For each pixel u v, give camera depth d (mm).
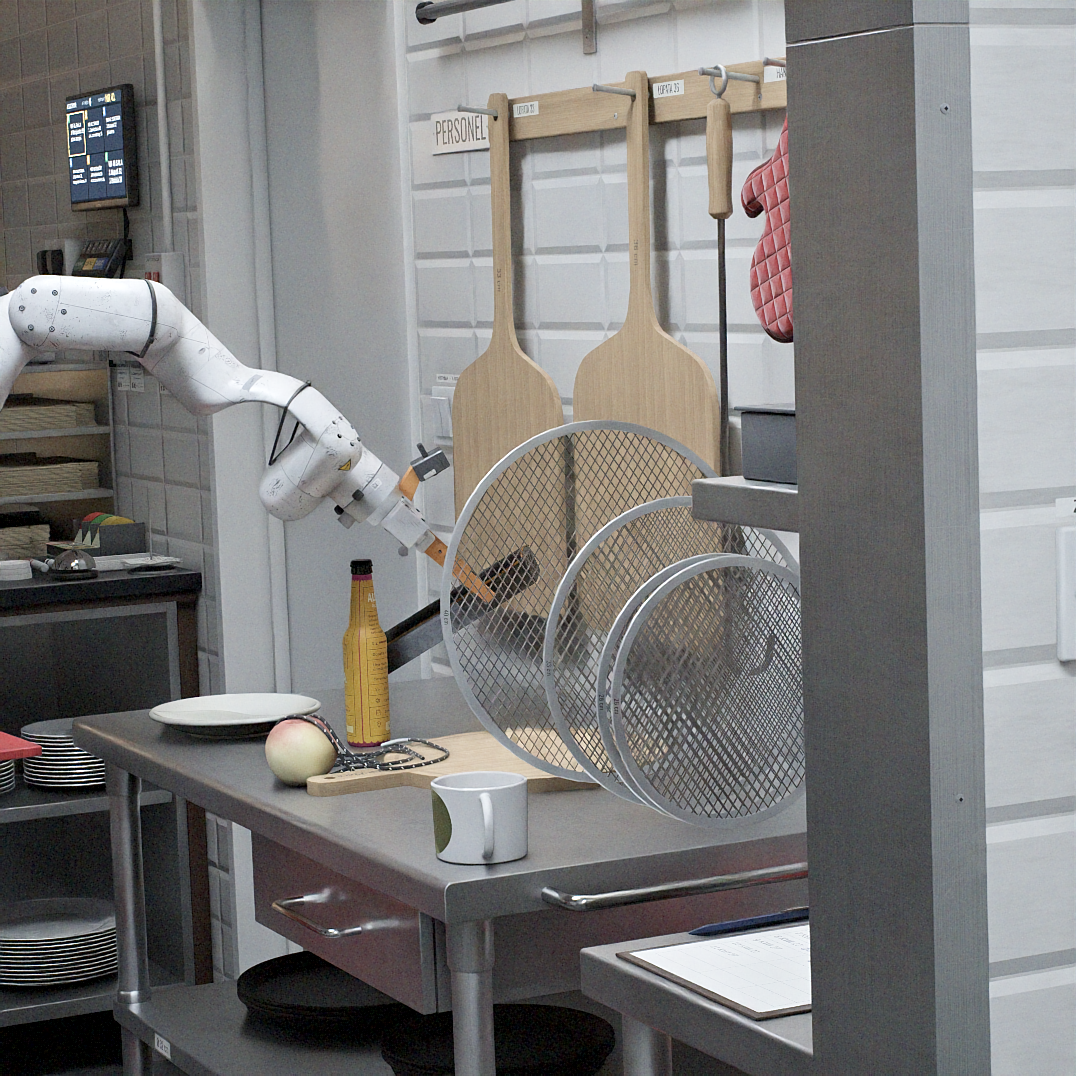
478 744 3299
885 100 1724
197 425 5025
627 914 2852
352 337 4623
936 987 1752
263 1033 3534
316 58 4669
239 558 4950
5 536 5367
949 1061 1760
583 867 2707
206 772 3270
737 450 3306
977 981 1765
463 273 3957
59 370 5385
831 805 1845
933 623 1730
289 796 3103
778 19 3150
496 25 3800
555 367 3720
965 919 1758
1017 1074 1787
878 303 1749
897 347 1734
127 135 5110
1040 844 1781
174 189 5038
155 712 3546
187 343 3282
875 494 1769
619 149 3512
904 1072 1791
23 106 5854
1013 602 1758
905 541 1742
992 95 1722
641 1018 2205
